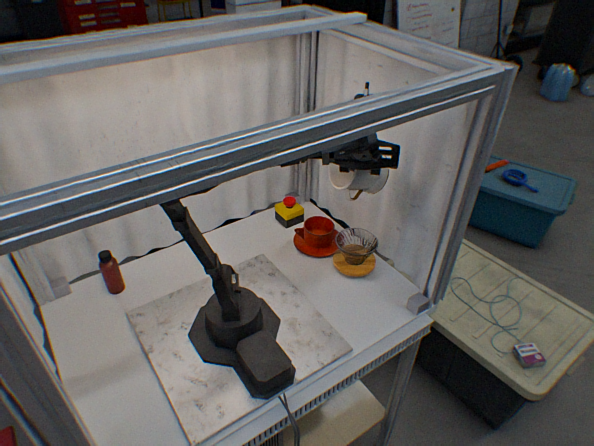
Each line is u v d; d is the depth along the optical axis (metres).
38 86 0.886
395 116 0.632
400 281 1.171
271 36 0.863
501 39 5.085
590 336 1.578
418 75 0.925
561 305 1.703
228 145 0.503
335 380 0.936
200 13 6.557
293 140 0.539
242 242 1.294
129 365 0.957
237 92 1.147
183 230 0.791
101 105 0.972
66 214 0.431
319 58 1.183
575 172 3.261
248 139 0.515
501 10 4.511
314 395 0.908
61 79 0.896
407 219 1.102
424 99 0.645
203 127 1.141
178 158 0.488
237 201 1.353
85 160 1.009
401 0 3.835
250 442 0.844
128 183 0.442
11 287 0.876
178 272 1.191
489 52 5.086
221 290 0.886
